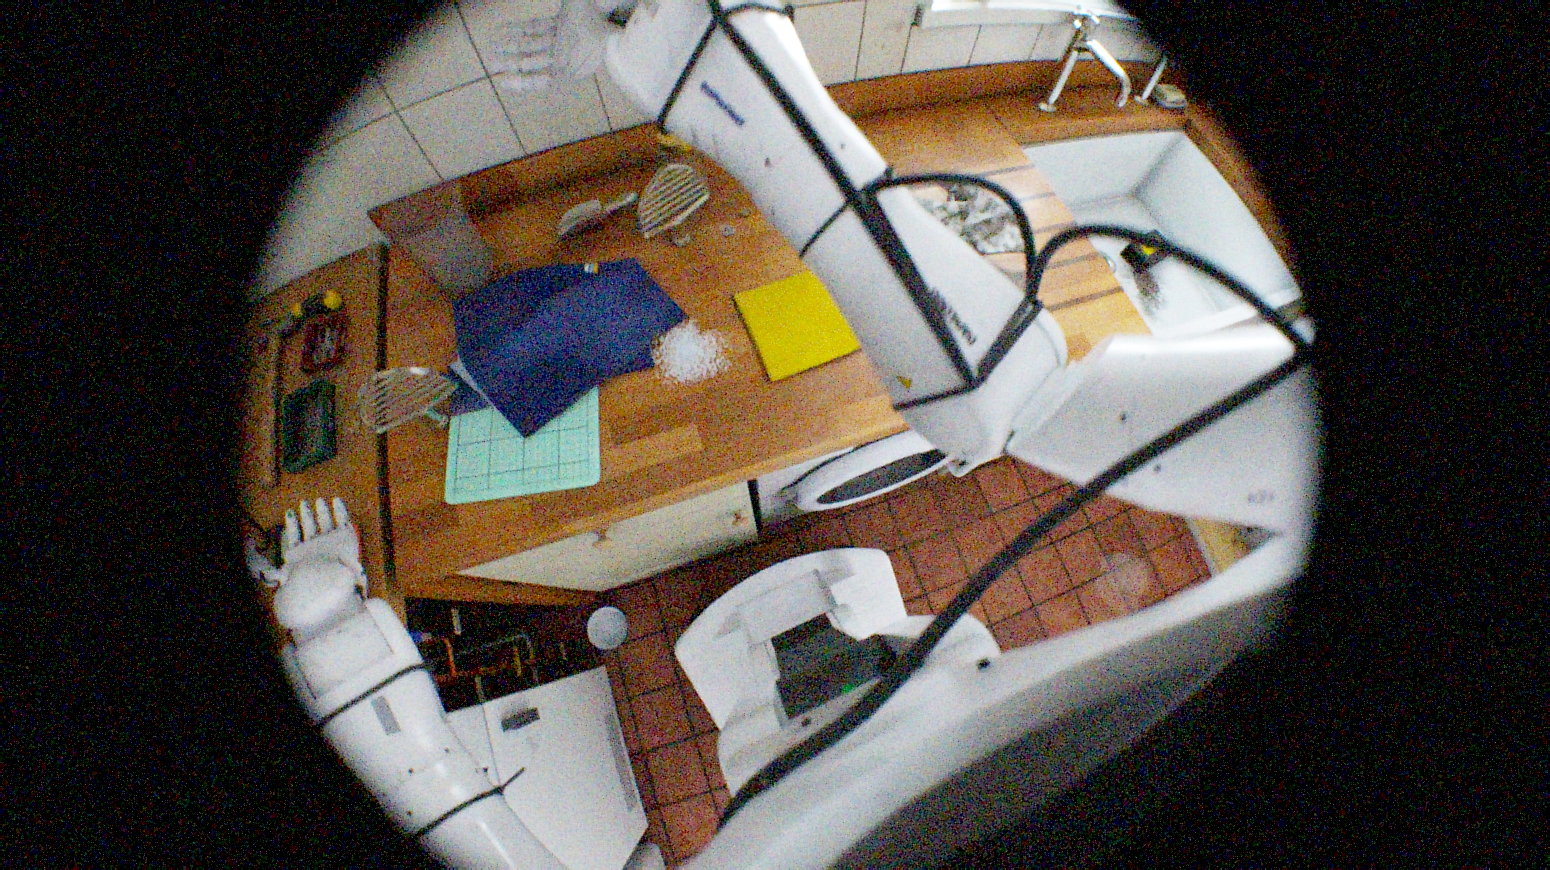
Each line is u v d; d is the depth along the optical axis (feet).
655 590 4.788
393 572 1.989
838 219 0.909
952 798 0.307
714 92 0.868
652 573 4.426
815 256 0.981
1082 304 2.428
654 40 0.858
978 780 0.316
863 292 0.958
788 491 3.467
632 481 2.080
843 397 2.227
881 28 2.426
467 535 1.988
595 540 2.588
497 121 2.239
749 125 0.884
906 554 4.923
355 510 2.015
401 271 2.490
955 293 0.921
